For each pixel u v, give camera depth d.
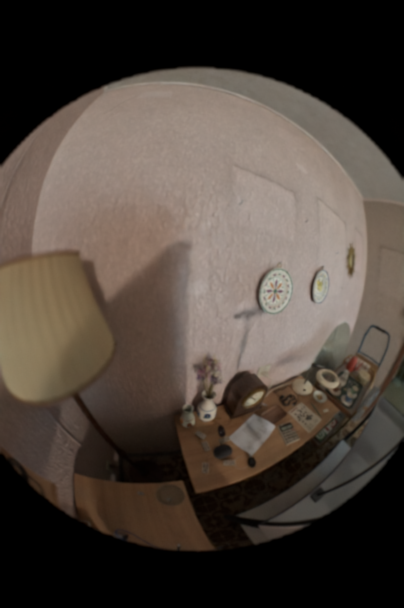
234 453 0.437
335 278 0.723
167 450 0.838
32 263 0.122
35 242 0.271
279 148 0.362
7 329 0.092
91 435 0.499
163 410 0.644
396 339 0.530
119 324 0.457
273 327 0.654
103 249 0.371
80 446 0.352
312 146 0.361
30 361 0.115
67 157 0.185
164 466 0.738
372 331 0.890
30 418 0.162
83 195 0.286
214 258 0.476
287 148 0.364
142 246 0.404
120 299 0.434
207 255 0.466
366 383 0.591
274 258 0.539
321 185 0.480
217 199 0.411
